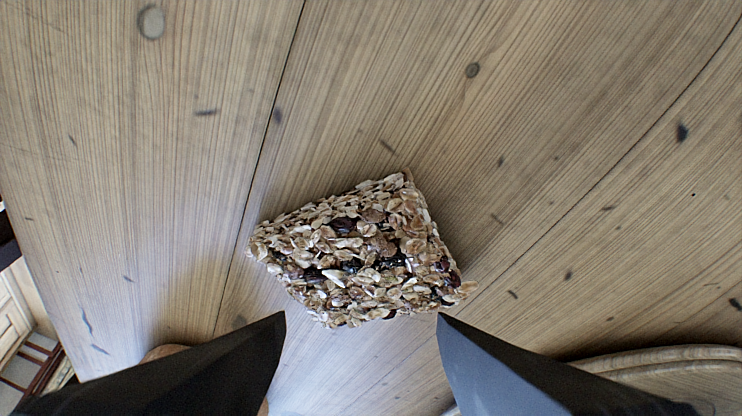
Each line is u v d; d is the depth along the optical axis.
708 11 0.095
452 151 0.143
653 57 0.109
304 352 0.265
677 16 0.099
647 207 0.148
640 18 0.102
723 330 0.199
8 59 0.136
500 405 0.079
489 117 0.132
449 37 0.116
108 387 0.062
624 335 0.210
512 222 0.162
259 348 0.104
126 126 0.153
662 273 0.172
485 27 0.112
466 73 0.123
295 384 0.305
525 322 0.210
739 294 0.176
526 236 0.167
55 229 0.209
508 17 0.109
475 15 0.110
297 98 0.136
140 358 0.319
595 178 0.142
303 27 0.119
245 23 0.120
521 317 0.208
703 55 0.104
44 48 0.132
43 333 2.228
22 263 1.666
